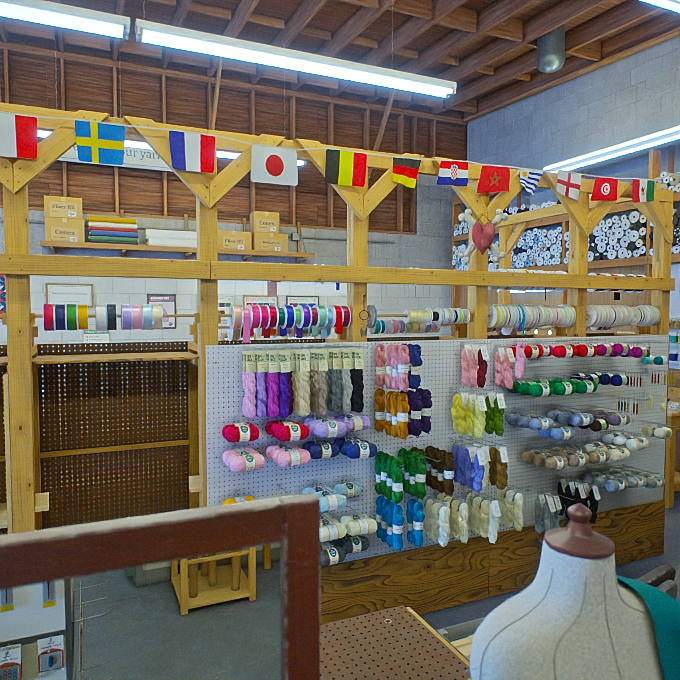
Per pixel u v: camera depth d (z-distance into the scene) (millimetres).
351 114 8886
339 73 4286
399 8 5856
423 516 3095
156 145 2673
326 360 2921
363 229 3175
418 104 8866
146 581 598
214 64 7476
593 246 6670
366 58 7502
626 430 4103
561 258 7218
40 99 7153
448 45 6861
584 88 7357
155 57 7232
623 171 6849
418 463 3107
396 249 9169
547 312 3720
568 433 3491
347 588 3226
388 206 9233
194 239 7624
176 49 7345
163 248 7345
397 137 9224
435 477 3287
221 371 2885
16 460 2537
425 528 3352
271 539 641
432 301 9497
